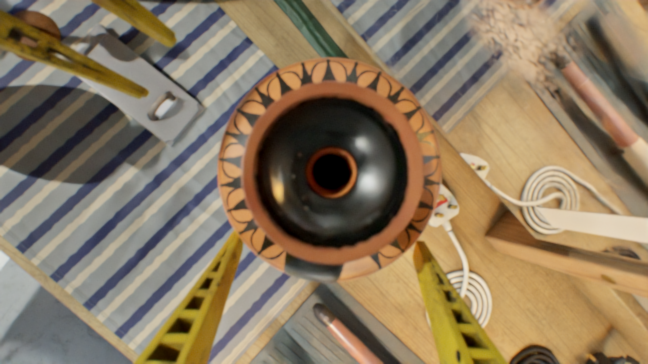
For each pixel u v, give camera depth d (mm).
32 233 410
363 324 481
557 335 538
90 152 421
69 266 417
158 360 104
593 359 528
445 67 297
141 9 124
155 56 433
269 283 459
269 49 459
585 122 231
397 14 291
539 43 211
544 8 193
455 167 506
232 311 451
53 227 414
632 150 220
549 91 234
